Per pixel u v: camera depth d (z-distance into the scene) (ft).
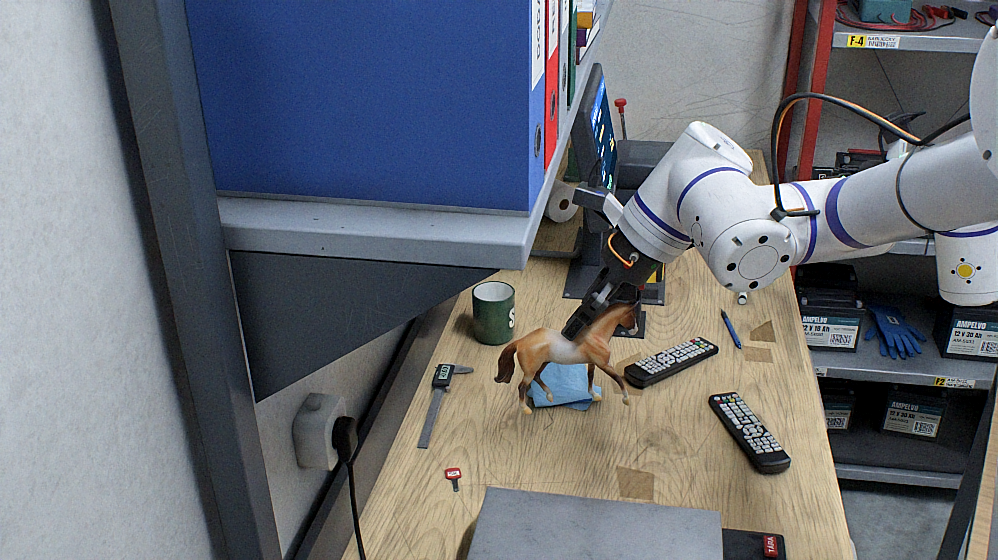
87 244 2.118
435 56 2.247
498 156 2.340
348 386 4.138
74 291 2.081
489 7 2.160
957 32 6.334
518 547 3.582
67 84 1.997
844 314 7.645
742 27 7.888
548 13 2.477
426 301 2.402
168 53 2.071
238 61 2.369
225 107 2.443
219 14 2.317
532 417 4.745
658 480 4.283
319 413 3.525
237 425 2.584
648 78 8.264
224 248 2.428
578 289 5.953
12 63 1.815
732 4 7.811
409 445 4.553
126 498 2.358
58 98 1.970
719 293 5.898
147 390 2.430
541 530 3.664
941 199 2.666
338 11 2.245
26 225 1.898
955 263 4.358
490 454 4.480
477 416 4.761
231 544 2.823
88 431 2.172
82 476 2.158
